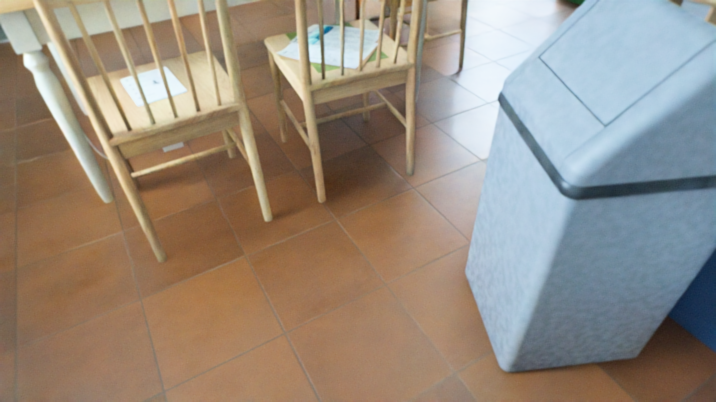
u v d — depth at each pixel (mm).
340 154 1907
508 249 1036
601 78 772
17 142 2046
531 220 904
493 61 2522
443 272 1422
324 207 1663
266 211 1589
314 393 1145
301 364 1206
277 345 1249
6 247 1558
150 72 1499
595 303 984
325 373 1184
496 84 2322
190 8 1479
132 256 1510
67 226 1627
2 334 1300
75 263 1494
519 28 2857
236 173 1830
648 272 928
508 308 1069
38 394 1164
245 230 1586
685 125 685
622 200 779
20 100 2340
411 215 1618
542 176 841
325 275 1427
